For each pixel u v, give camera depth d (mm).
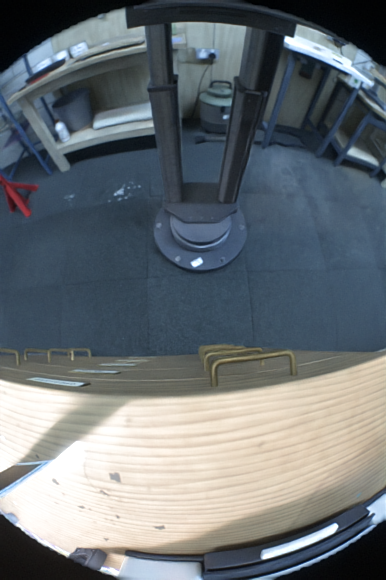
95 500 116
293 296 1035
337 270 1073
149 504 119
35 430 130
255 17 123
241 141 593
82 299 1015
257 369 317
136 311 1007
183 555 97
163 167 728
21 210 1148
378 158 1192
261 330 996
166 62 310
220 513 117
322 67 609
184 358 649
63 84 554
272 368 306
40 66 432
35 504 102
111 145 1267
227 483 126
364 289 1052
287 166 1238
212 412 141
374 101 618
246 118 495
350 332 995
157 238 1041
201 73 921
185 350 972
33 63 396
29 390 139
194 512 118
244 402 143
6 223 1127
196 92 1092
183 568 70
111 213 1126
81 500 114
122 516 113
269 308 1020
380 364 148
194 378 294
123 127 1022
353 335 991
